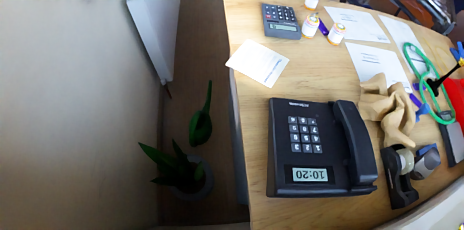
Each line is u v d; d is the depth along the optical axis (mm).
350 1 761
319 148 330
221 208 1025
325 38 511
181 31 1519
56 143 331
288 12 530
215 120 1221
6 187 174
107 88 585
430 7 908
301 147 334
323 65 470
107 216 490
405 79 468
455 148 343
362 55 492
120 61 681
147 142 945
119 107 671
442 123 384
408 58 494
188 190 893
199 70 1363
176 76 1343
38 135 277
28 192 225
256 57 472
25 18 212
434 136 395
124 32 703
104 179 518
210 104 1262
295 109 390
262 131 401
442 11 825
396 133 320
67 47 367
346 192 284
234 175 1096
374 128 401
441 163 362
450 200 189
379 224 318
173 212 1009
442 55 553
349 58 485
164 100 1271
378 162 373
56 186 309
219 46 1451
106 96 578
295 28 490
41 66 284
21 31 210
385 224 308
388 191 345
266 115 414
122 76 701
